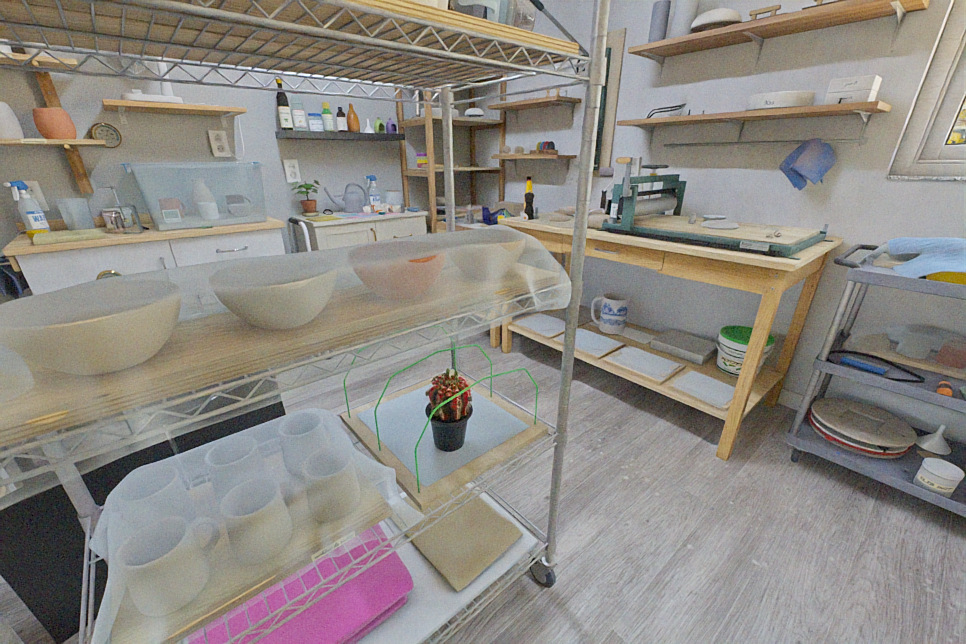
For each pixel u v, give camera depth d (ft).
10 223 6.068
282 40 1.796
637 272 8.269
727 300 7.102
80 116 6.192
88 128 6.284
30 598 3.291
